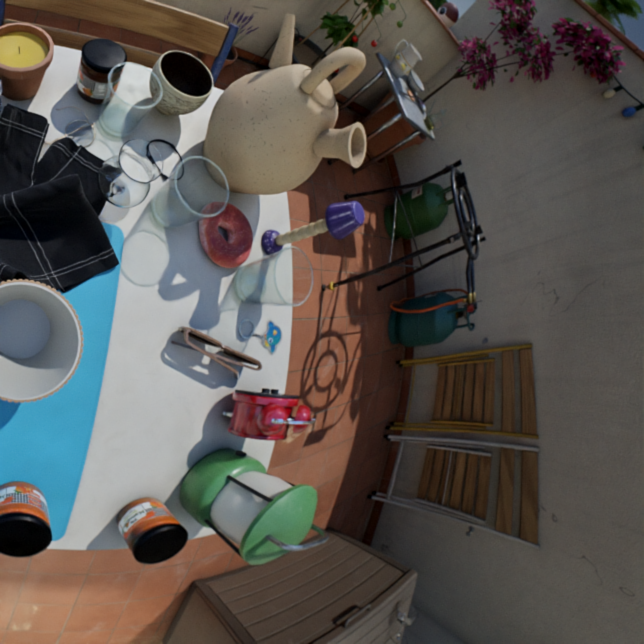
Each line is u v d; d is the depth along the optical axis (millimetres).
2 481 241
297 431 198
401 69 887
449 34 750
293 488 132
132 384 308
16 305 333
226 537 136
